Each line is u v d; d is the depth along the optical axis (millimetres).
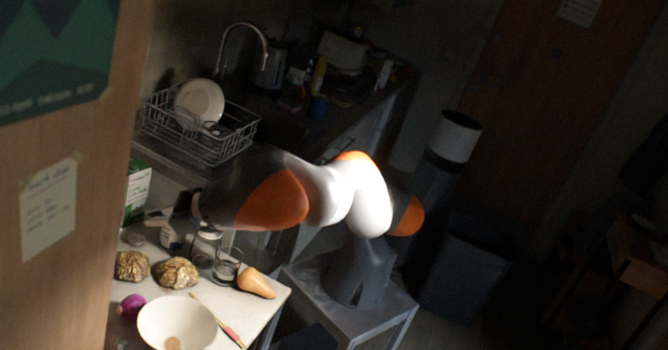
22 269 741
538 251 3813
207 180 1660
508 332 3010
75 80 679
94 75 709
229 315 1450
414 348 2664
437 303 2913
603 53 3226
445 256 2777
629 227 2615
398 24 3618
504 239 2930
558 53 3321
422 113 3773
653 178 3178
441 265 2806
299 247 2709
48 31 601
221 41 2067
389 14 3616
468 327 2923
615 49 3194
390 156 3972
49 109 658
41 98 637
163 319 1310
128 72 775
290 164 1118
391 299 1977
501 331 2999
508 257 2826
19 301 764
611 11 3130
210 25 2115
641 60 3148
